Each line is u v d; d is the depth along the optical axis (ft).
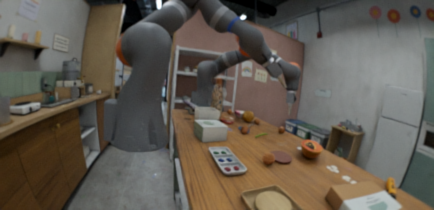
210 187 1.119
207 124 2.153
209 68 4.216
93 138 5.761
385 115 3.096
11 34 1.250
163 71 1.601
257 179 1.259
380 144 3.225
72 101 3.885
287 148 2.028
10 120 1.274
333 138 6.368
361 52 5.095
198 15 7.321
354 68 5.728
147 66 1.432
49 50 3.446
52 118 2.598
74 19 4.539
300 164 1.538
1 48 1.115
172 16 1.739
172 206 4.215
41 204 1.641
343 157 6.148
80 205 3.092
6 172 0.876
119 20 6.316
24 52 2.140
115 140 1.522
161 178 5.617
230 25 2.024
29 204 1.257
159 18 1.693
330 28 6.923
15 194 0.955
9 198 0.767
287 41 9.057
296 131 9.039
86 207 3.128
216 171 1.364
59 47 4.031
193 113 3.649
